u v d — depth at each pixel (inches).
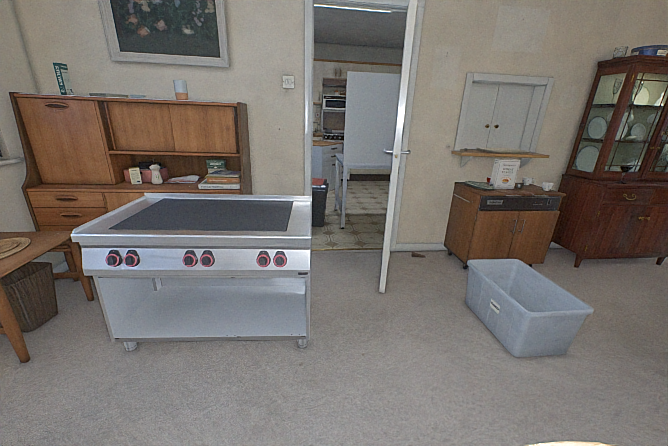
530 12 90.13
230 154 82.32
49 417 48.07
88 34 78.76
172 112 77.81
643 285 95.90
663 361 64.84
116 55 80.13
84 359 59.33
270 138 93.63
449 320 75.32
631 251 105.34
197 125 79.63
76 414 48.71
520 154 99.02
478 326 73.55
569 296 66.01
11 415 48.14
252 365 59.53
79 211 77.66
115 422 47.72
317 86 214.98
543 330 61.51
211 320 64.36
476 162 105.01
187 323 63.16
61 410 49.25
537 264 107.31
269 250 53.12
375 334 69.41
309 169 98.13
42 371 56.29
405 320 74.65
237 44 83.70
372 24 169.84
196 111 78.42
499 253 97.17
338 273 95.65
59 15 76.64
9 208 73.38
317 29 184.18
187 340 59.66
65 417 48.17
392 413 51.00
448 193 107.89
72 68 80.93
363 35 193.49
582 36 94.45
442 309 79.59
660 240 105.06
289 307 69.74
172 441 45.33
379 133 119.65
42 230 78.19
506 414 51.64
